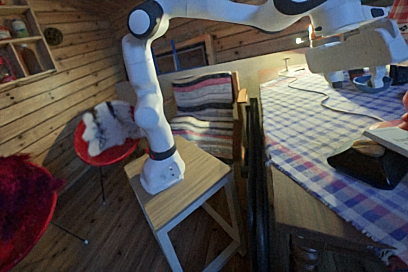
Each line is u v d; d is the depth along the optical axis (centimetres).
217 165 65.0
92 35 218.8
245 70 132.4
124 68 248.0
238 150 89.8
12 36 143.8
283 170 41.1
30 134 146.8
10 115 136.4
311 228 27.8
